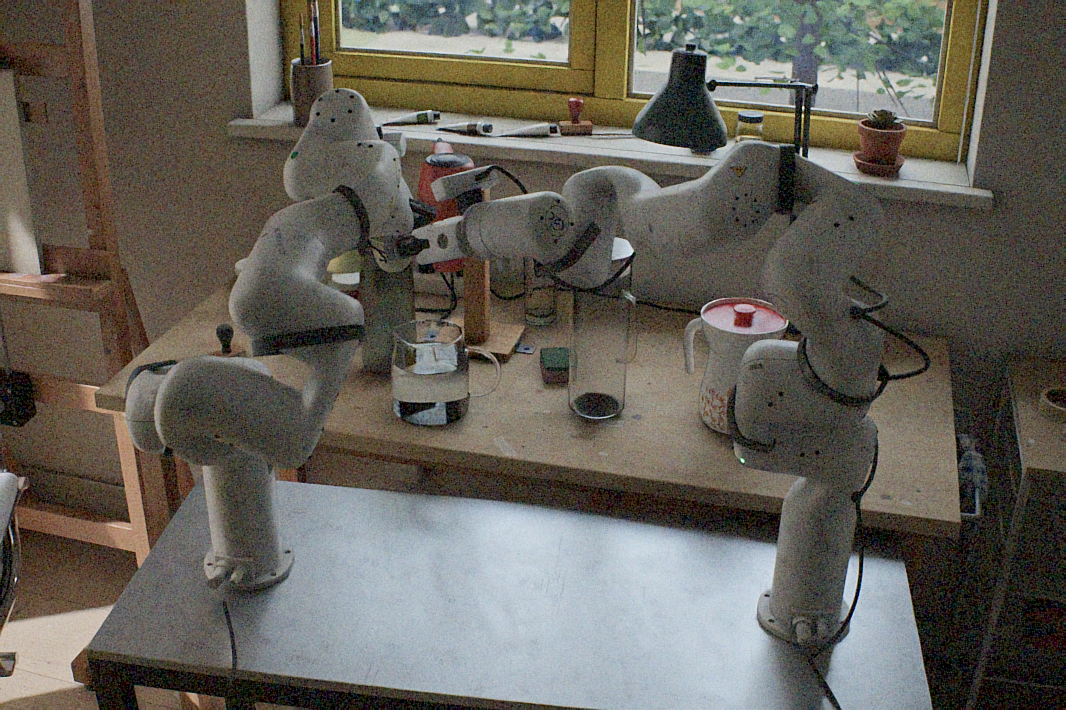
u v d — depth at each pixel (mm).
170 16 2475
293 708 2275
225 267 2697
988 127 2158
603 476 1885
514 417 2027
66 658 2605
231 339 2163
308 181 1510
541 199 1508
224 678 1554
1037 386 2187
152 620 1623
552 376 2124
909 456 1929
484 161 2438
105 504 3078
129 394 1480
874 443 1503
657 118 1847
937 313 2329
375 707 1540
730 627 1633
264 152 2553
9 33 2588
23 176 2287
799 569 1575
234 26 2449
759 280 2396
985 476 2027
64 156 2684
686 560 1768
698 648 1595
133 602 1656
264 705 2501
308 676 1535
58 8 2532
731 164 1360
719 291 2427
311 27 2398
